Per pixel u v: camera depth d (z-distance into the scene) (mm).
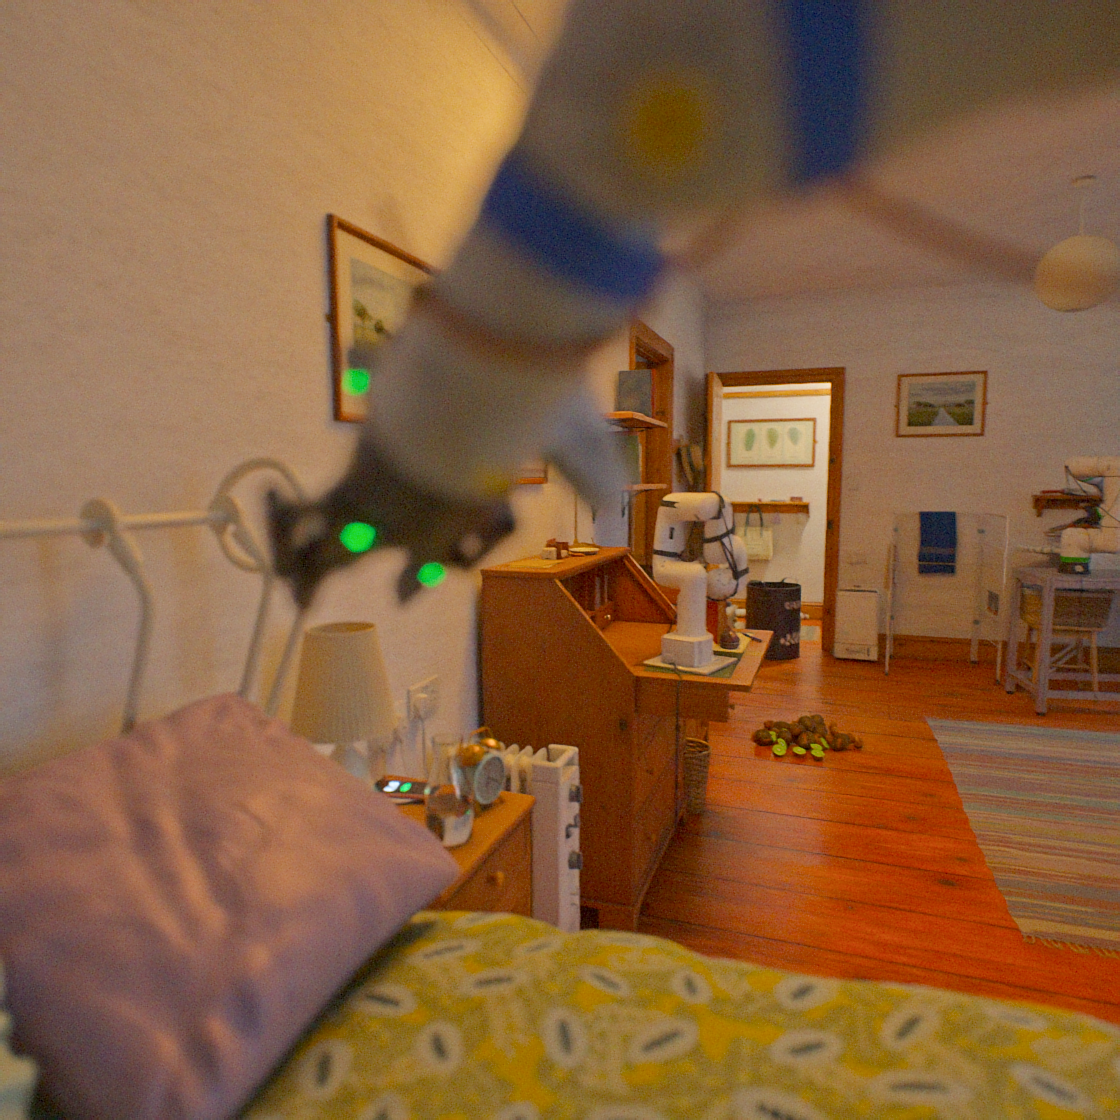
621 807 2121
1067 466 4165
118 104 1083
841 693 4615
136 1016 620
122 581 1117
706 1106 651
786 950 2102
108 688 1102
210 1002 645
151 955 653
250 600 1365
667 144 176
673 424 4680
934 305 5243
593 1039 734
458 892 1324
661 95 169
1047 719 4097
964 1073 684
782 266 4757
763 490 7065
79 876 687
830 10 160
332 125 1534
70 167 1019
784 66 166
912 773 3359
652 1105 653
